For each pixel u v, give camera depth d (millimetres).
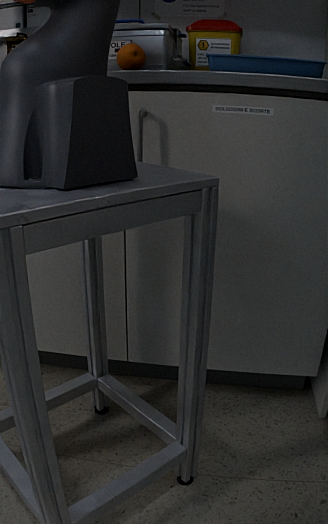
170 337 1156
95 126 544
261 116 901
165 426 931
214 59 911
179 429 869
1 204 483
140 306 1131
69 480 928
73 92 505
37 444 567
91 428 1101
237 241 1023
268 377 1262
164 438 927
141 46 970
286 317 1082
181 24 1316
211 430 1104
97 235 539
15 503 849
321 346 1101
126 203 561
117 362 1320
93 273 983
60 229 498
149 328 1154
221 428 1111
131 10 1317
